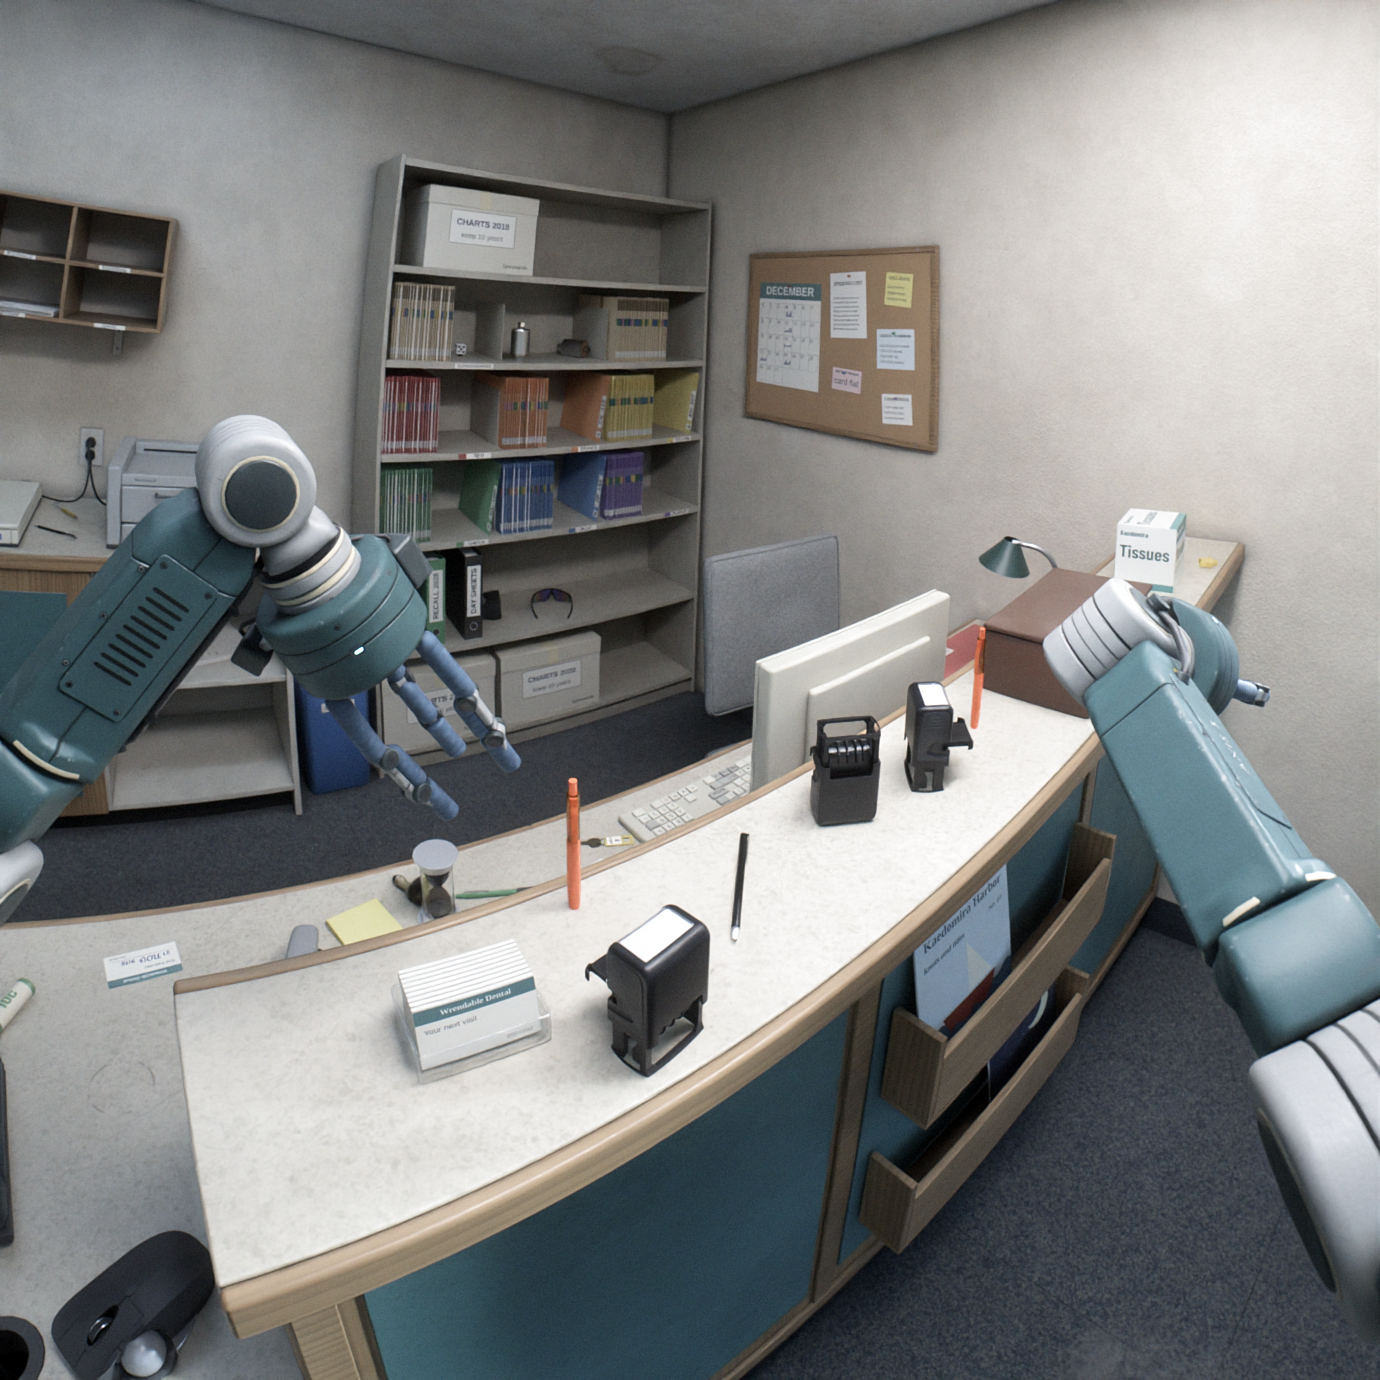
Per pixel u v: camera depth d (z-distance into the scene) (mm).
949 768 614
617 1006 277
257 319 1955
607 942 370
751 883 449
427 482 1917
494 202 2232
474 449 2045
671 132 3166
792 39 2211
